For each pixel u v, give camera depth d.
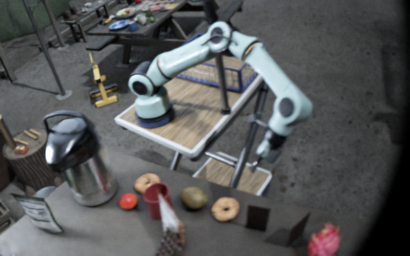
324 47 2.688
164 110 1.272
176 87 1.500
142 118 1.320
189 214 0.867
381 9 2.617
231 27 0.904
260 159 0.686
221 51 0.918
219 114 1.197
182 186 0.984
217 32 0.926
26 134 2.603
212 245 0.727
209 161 2.020
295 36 3.149
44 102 4.077
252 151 2.071
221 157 1.497
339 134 1.698
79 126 0.978
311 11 3.486
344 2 3.269
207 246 0.732
